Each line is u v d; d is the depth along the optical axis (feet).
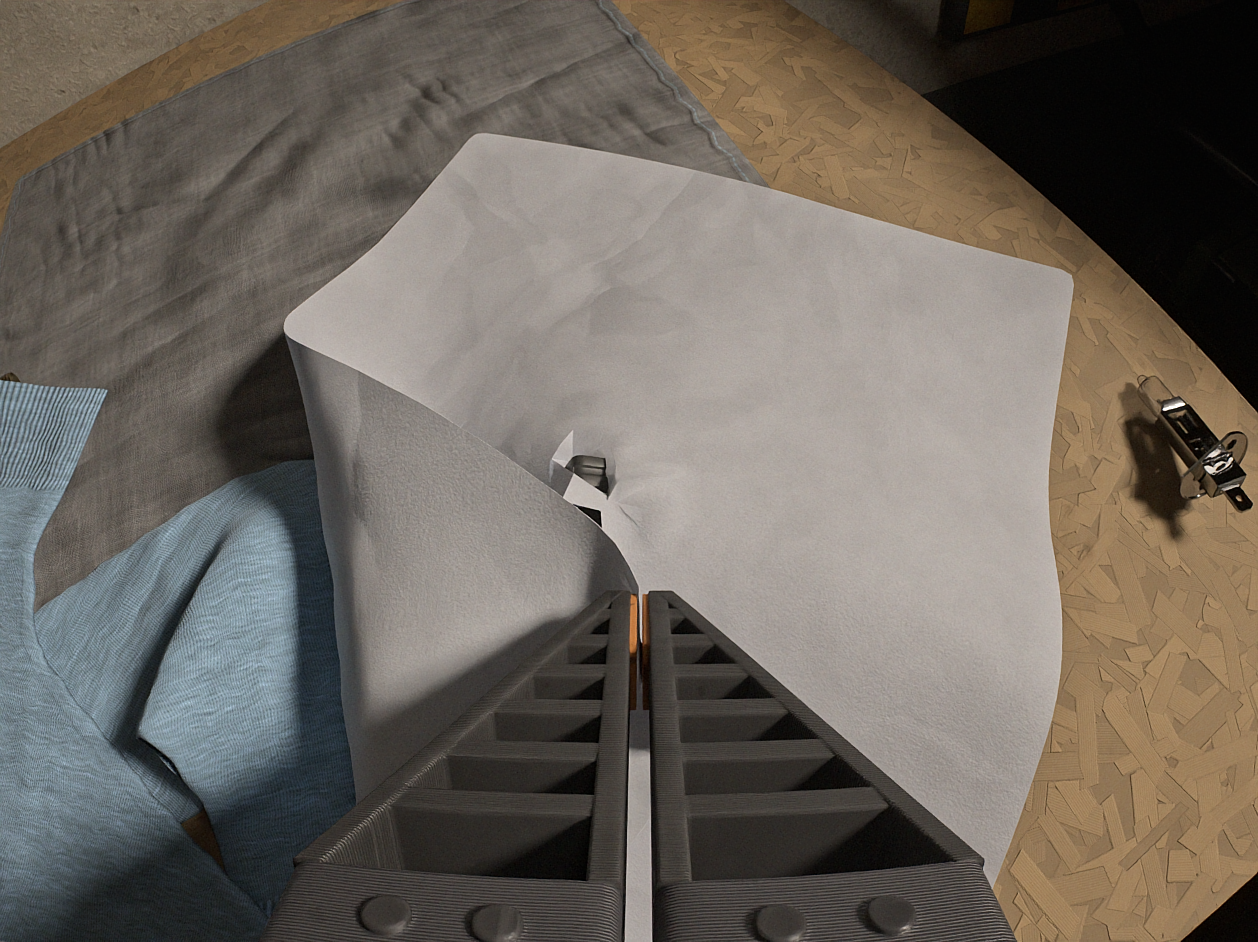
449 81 0.994
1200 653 0.526
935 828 0.224
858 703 0.458
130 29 1.165
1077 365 0.672
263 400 0.747
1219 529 0.574
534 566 0.482
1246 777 0.471
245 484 0.687
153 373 0.788
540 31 1.037
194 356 0.792
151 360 0.799
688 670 0.347
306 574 0.615
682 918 0.195
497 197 0.850
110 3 1.108
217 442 0.728
